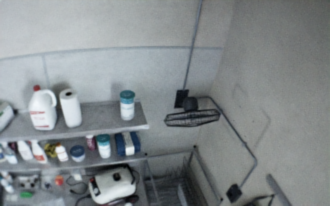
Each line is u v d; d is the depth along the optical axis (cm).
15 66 105.0
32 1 87.2
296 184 91.2
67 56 115.1
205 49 143.1
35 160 132.5
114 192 150.7
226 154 156.9
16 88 113.7
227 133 153.9
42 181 163.5
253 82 121.6
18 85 113.2
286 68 95.5
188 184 223.2
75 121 120.4
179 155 215.3
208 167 187.3
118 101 146.9
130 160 150.4
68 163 137.7
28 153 128.1
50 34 103.3
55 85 123.7
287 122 97.9
